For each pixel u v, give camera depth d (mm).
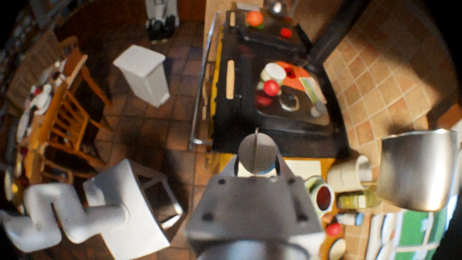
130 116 1397
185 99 1557
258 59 597
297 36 774
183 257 997
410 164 62
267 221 66
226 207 80
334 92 624
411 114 203
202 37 2010
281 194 85
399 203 65
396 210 210
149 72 996
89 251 762
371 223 306
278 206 75
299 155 518
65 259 540
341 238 407
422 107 147
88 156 930
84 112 831
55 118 486
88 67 1556
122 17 1880
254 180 103
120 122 1353
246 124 500
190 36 1990
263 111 497
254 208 77
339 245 389
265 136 194
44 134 398
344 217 392
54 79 501
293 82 577
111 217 350
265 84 492
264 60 601
